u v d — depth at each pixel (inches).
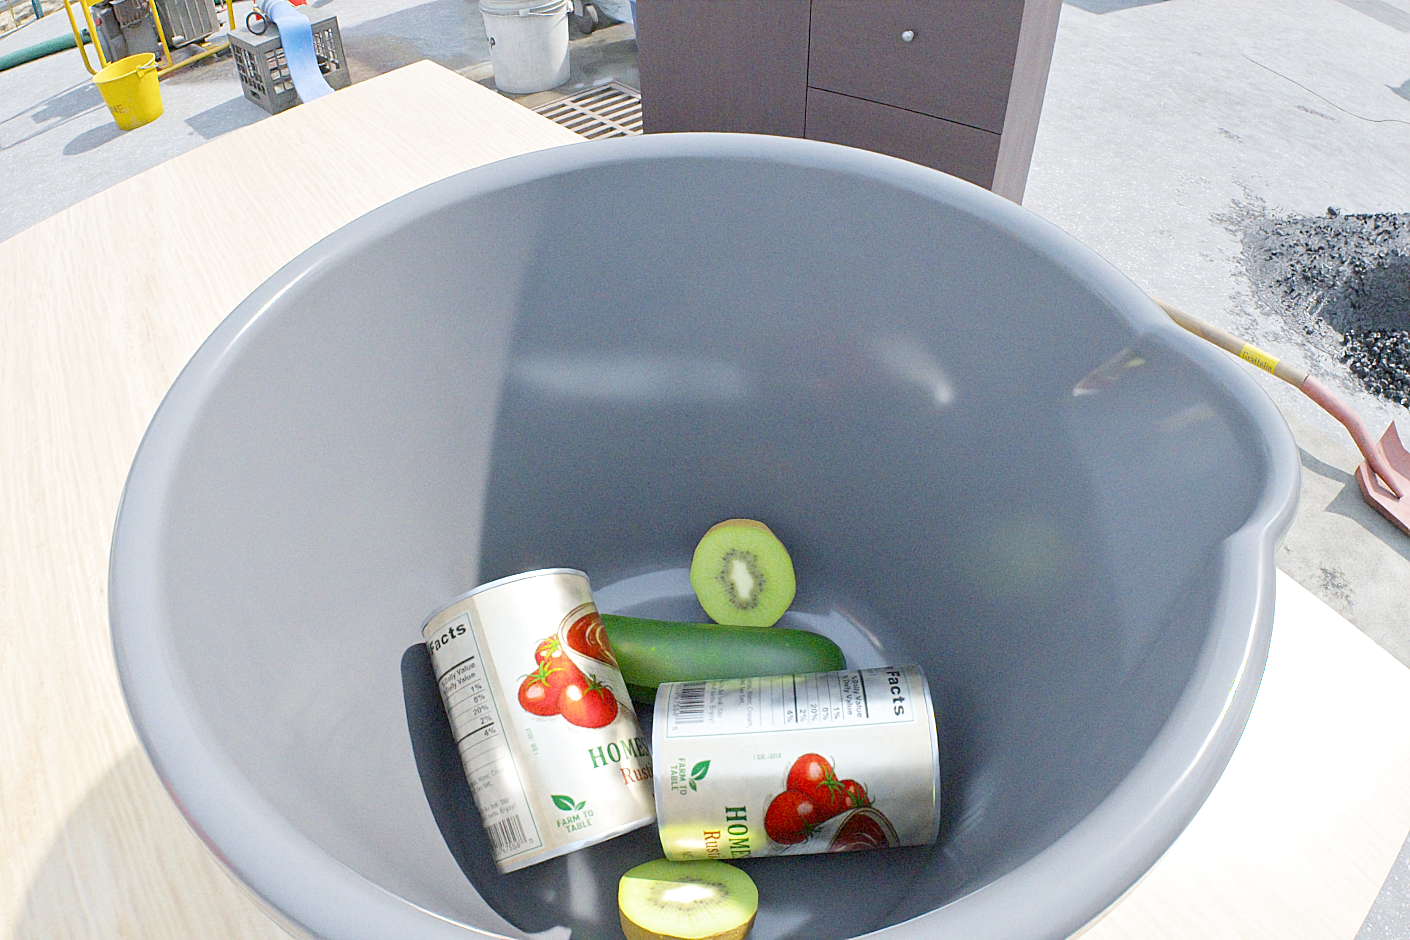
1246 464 9.75
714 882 14.27
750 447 17.94
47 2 232.55
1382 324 75.09
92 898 14.96
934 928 6.08
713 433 17.87
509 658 14.03
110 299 29.37
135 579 8.37
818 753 13.60
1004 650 14.46
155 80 115.87
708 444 18.04
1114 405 11.85
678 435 17.91
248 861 6.42
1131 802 6.62
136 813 16.29
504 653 14.06
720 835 13.82
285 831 6.72
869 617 18.59
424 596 15.90
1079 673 11.48
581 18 126.64
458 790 16.20
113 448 23.81
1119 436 11.80
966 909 6.19
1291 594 19.32
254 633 10.53
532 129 36.38
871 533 17.65
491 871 15.28
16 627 19.45
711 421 17.69
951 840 13.84
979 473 14.81
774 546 17.59
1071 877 6.21
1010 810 11.37
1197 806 6.64
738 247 15.34
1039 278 12.53
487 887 14.77
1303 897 14.41
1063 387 12.62
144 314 28.49
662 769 13.80
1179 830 6.52
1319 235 80.49
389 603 14.87
